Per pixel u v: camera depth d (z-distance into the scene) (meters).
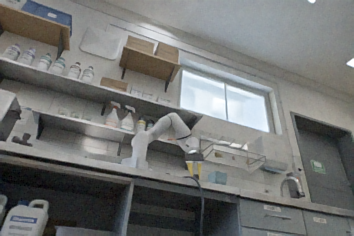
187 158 1.474
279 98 2.897
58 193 1.504
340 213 1.479
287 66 3.063
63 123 1.634
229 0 2.371
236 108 2.698
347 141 3.075
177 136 1.569
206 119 2.295
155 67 2.199
